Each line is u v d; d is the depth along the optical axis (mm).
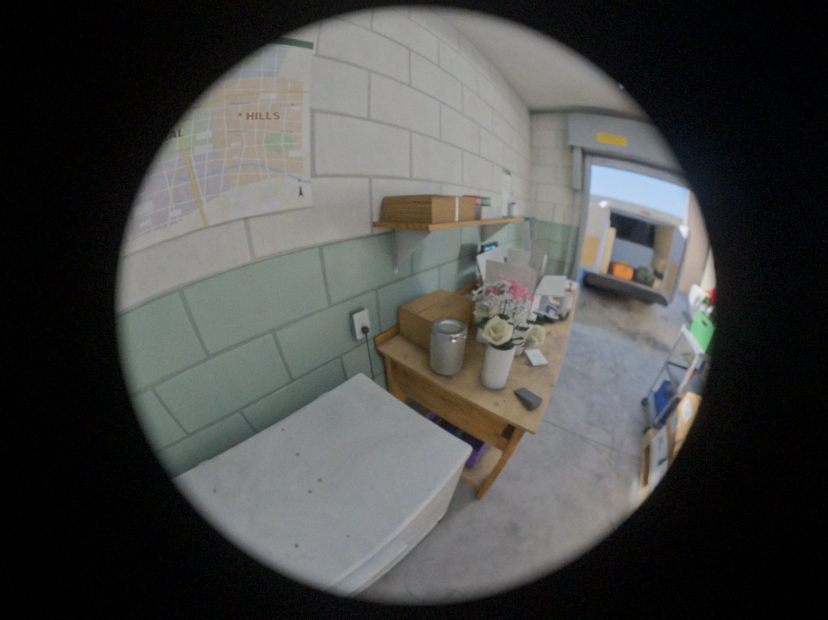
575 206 1922
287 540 285
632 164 1304
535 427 586
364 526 356
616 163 1423
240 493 360
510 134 1524
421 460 531
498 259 1064
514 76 1162
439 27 616
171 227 318
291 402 739
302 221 609
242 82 291
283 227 569
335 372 880
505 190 1667
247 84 305
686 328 966
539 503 891
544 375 794
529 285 781
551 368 826
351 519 369
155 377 338
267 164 460
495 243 1451
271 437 553
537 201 2267
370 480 472
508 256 1093
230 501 326
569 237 2164
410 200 698
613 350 2126
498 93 1213
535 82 1171
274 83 357
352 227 756
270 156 457
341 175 653
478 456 1001
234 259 484
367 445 572
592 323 2736
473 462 990
